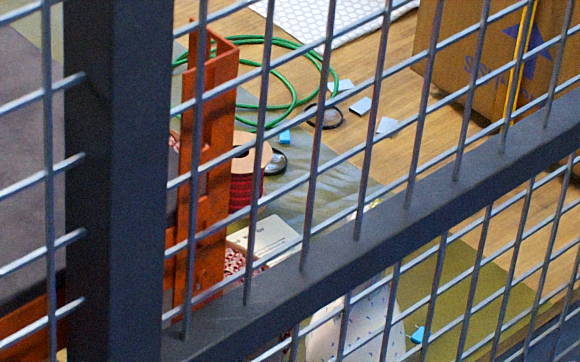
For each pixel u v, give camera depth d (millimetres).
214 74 896
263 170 1474
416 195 1081
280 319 996
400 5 940
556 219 1254
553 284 1444
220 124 923
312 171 960
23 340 897
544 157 1151
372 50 1721
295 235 1466
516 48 1517
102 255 831
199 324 966
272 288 996
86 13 749
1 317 875
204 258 982
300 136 1587
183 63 1659
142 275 855
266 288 996
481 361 1373
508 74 1553
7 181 948
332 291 1025
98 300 854
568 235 1501
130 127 784
